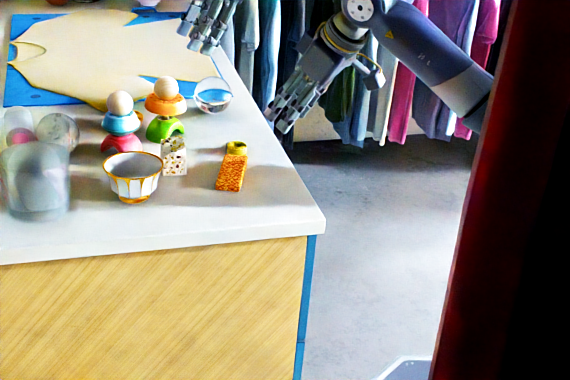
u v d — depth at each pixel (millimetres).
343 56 1082
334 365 2222
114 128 1347
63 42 1889
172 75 1740
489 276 644
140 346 1286
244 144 1431
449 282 647
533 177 583
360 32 1062
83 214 1208
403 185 3226
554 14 532
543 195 590
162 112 1412
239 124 1547
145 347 1290
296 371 1420
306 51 1091
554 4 530
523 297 677
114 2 2252
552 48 540
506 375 720
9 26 1997
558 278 644
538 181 582
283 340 1368
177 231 1181
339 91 2952
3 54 1813
